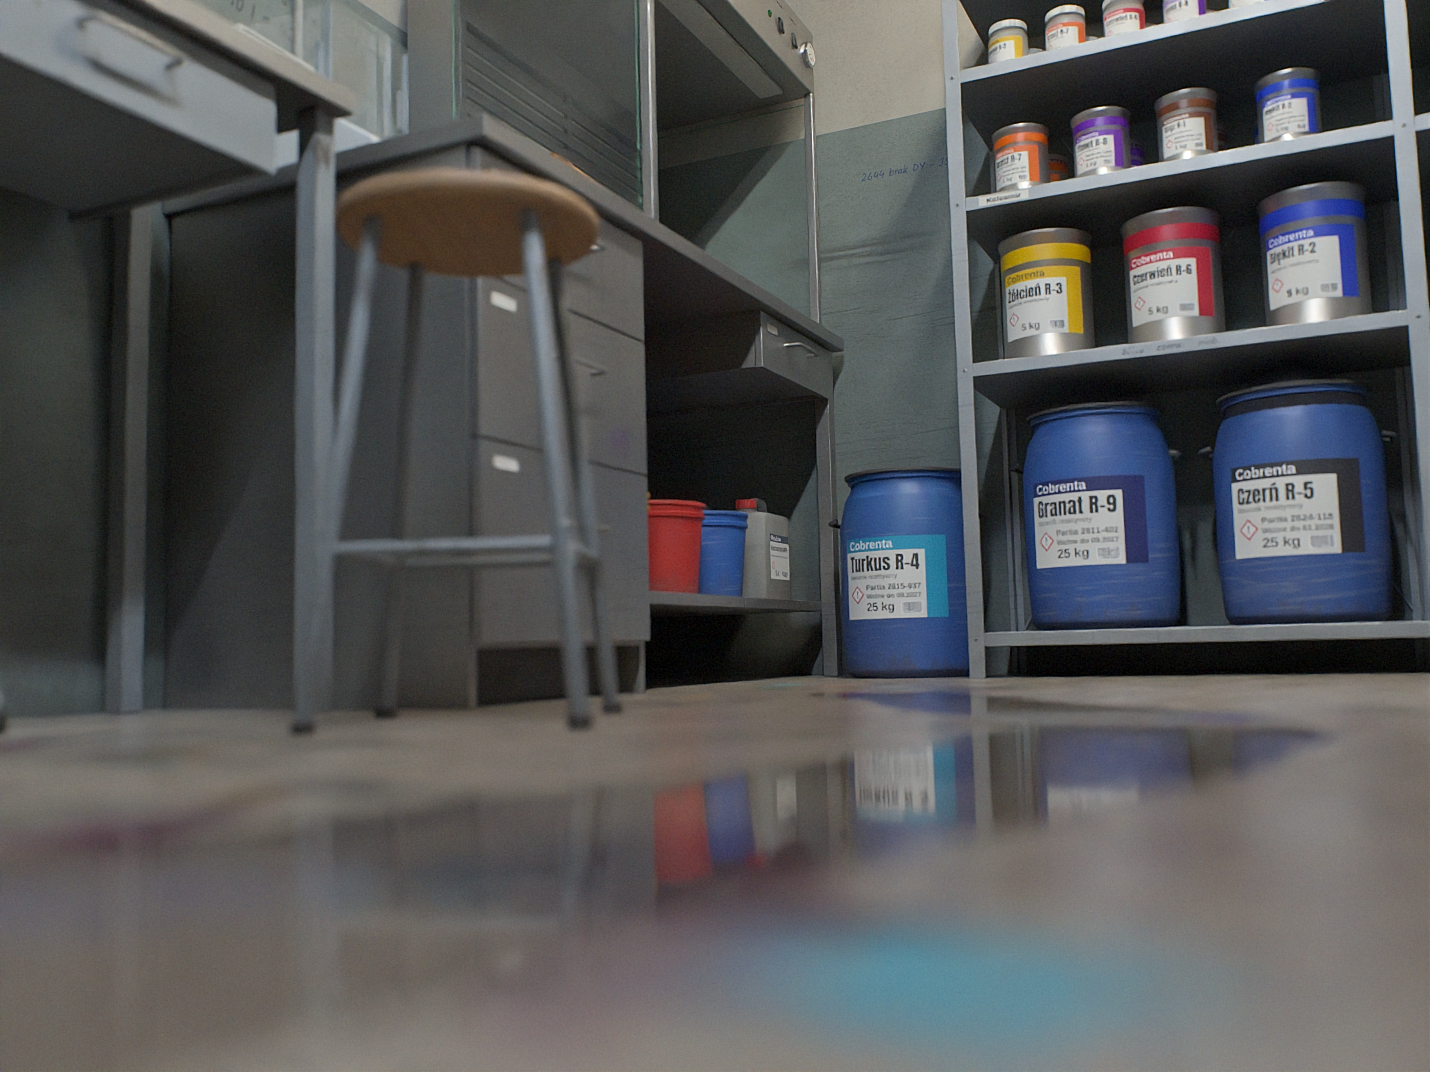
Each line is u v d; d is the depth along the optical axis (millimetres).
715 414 3502
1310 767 766
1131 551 2613
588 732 1247
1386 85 2795
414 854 516
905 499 2857
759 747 1014
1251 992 289
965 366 2737
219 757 1044
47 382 1942
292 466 1997
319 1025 280
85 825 631
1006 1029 266
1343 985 293
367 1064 253
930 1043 257
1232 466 2563
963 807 620
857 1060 248
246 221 2081
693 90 3304
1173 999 285
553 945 351
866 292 3325
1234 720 1198
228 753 1085
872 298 3317
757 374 2975
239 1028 280
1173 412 2958
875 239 3324
